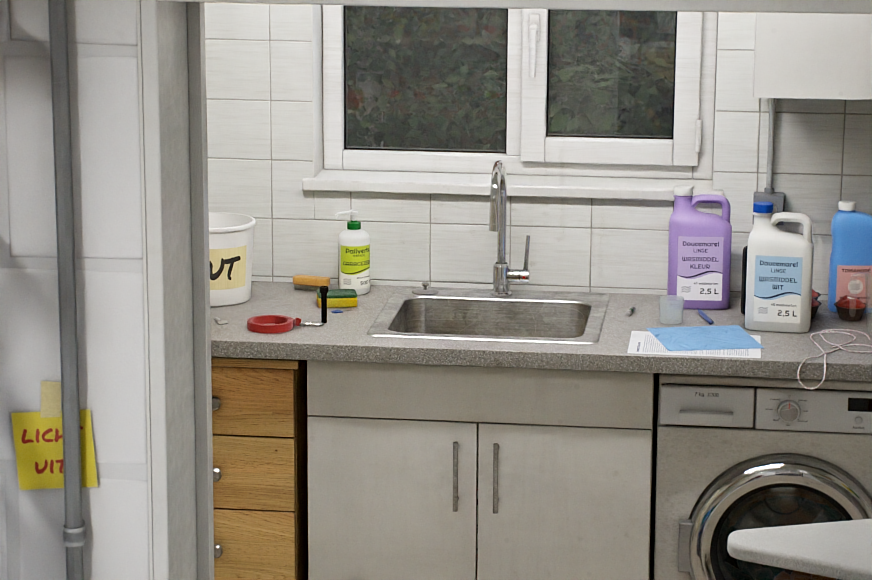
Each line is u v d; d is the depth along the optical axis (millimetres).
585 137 6083
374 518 5597
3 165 2192
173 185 2224
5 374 2237
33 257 2209
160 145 2170
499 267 5928
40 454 2245
